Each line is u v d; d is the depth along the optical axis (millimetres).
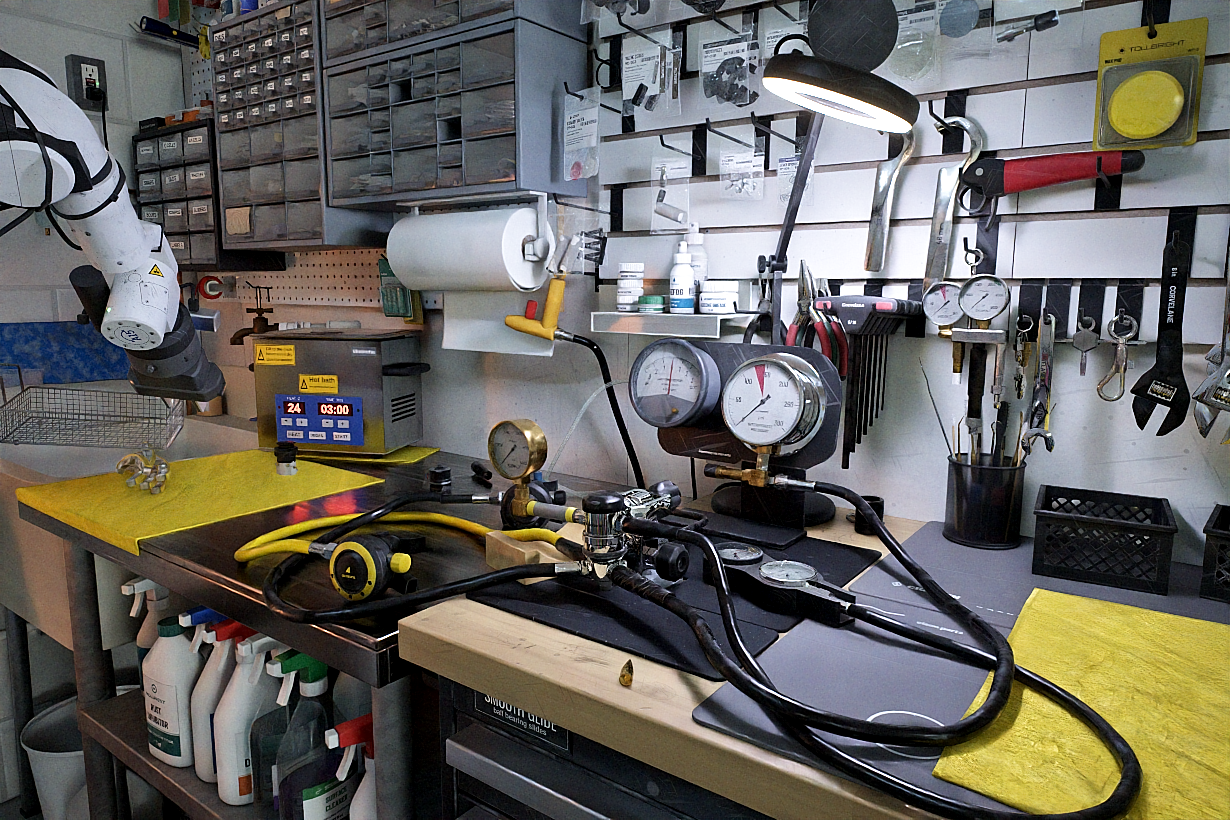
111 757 1390
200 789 1123
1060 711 584
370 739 904
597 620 743
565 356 1426
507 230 1222
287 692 980
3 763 1912
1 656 1888
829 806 504
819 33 789
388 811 849
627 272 1219
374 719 841
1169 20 850
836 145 1076
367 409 1492
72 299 1939
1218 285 861
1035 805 477
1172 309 827
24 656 1808
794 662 662
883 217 1004
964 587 830
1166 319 831
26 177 738
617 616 752
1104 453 947
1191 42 827
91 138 788
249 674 1090
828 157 1084
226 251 1762
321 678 1013
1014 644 693
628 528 765
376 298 1693
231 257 1772
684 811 612
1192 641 700
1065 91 913
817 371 986
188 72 2079
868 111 706
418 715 1319
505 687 672
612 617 750
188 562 968
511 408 1521
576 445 1435
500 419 1542
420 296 1609
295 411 1521
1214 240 848
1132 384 923
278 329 1713
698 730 567
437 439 1658
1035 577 859
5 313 1835
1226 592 790
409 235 1346
